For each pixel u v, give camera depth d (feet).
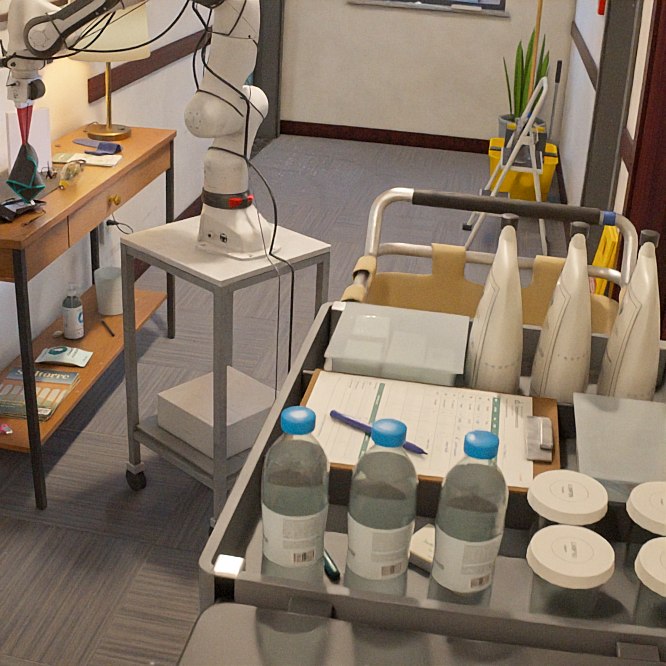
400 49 21.021
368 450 3.713
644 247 4.295
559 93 20.800
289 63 21.558
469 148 21.593
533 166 14.717
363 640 2.758
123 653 7.215
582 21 17.942
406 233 16.384
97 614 7.593
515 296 4.199
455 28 20.637
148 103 13.543
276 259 7.894
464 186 19.155
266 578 2.965
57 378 9.740
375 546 2.913
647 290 4.095
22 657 7.074
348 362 4.356
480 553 2.870
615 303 5.849
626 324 4.189
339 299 13.677
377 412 3.982
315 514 2.941
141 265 14.025
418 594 3.230
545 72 19.992
